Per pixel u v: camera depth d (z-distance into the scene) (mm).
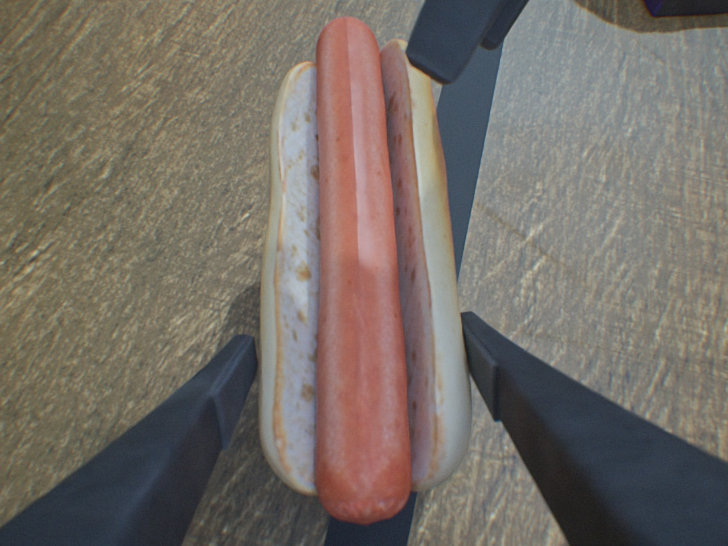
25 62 228
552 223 199
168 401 80
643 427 59
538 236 196
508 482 156
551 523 151
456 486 155
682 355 176
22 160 204
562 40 247
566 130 221
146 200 197
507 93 230
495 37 116
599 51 244
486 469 157
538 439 66
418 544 148
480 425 163
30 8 244
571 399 68
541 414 66
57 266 183
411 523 150
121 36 237
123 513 53
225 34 240
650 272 191
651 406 168
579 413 64
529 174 209
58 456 155
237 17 246
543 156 214
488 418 164
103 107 218
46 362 168
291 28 244
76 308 176
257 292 181
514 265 190
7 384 164
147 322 175
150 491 58
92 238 189
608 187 208
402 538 148
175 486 64
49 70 226
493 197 204
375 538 148
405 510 151
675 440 56
